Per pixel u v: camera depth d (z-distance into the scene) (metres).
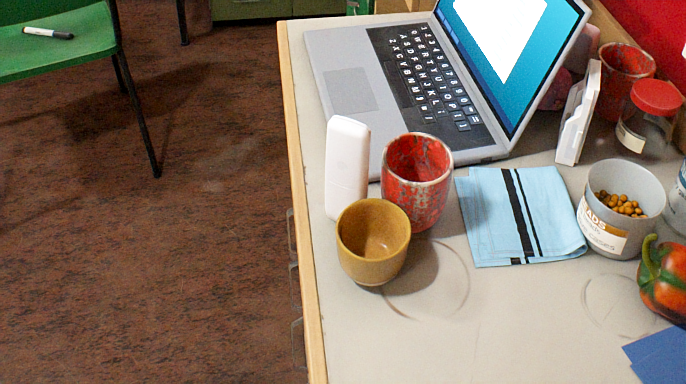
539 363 0.620
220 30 2.585
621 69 0.954
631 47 0.931
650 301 0.653
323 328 0.634
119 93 2.223
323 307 0.653
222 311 1.578
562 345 0.637
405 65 0.979
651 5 0.962
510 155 0.857
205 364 1.467
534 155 0.860
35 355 1.456
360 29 1.056
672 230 0.769
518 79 0.846
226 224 1.795
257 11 2.553
